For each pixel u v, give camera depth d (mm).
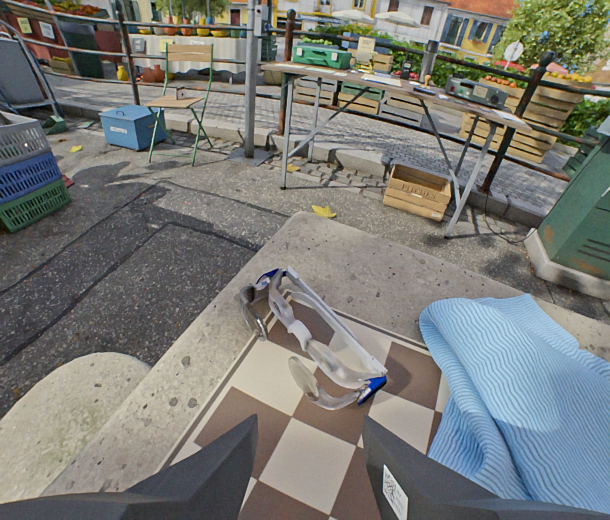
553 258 1478
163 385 204
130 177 1904
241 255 1424
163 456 167
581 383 177
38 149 1338
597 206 1229
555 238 1494
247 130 2115
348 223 1723
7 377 824
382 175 2270
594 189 1262
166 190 1805
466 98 1419
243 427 96
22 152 1277
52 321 1003
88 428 407
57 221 1469
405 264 339
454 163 2447
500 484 148
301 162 2301
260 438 186
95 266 1254
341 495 163
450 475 63
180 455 169
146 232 1477
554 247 1483
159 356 983
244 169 2108
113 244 1380
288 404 207
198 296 1209
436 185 1995
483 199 2071
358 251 347
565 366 181
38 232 1381
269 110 2986
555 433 160
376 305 288
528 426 161
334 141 2417
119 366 499
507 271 1568
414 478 64
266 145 2463
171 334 1057
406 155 2394
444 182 1958
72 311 1054
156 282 1235
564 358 185
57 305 1062
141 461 162
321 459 179
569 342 255
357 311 280
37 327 973
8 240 1307
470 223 1932
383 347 252
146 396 195
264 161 2244
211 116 2690
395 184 1813
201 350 231
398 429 199
